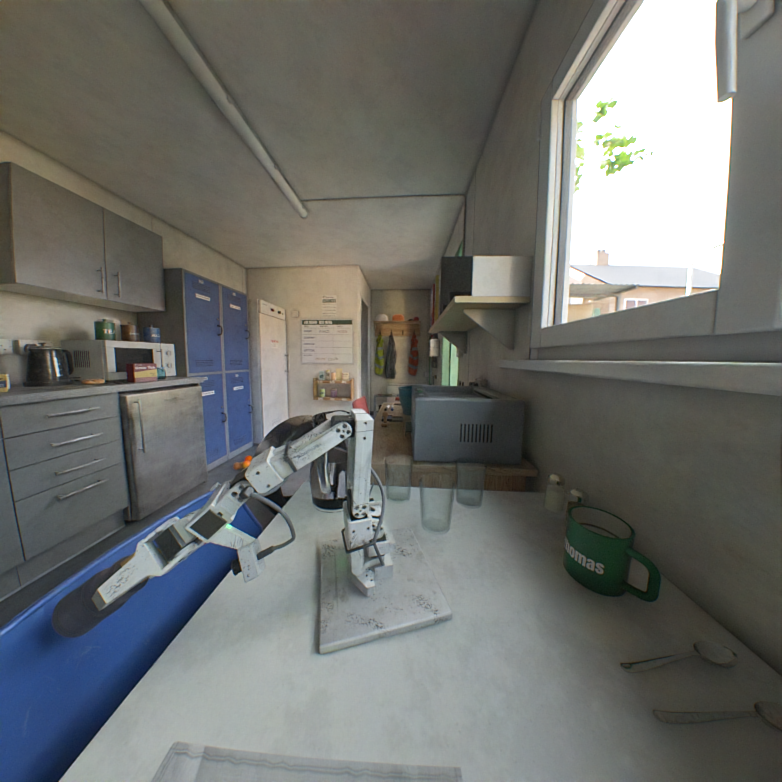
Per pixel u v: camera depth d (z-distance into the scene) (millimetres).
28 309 1311
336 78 1011
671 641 275
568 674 248
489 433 757
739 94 267
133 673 311
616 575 328
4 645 204
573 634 287
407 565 378
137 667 318
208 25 814
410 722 212
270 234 2375
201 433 1889
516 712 219
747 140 264
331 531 467
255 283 3288
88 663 267
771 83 239
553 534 463
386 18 813
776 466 255
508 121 1009
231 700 222
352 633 278
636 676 243
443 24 828
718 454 309
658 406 391
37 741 210
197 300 2013
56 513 1071
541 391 746
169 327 1908
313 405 3388
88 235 1368
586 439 552
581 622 301
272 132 1269
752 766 175
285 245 2615
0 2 675
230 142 1323
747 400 281
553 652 269
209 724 204
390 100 1107
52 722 225
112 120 1153
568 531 376
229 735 198
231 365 2444
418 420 769
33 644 225
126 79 972
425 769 184
